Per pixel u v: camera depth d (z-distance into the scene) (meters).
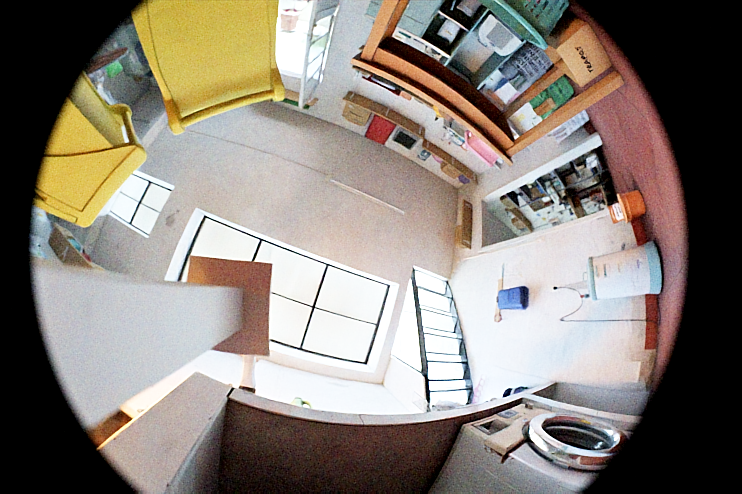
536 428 0.291
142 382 0.065
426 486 0.370
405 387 1.720
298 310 2.365
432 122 2.299
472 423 0.459
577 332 0.846
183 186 1.841
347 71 1.857
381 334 2.437
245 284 0.391
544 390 0.729
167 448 0.090
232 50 0.543
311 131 2.653
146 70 1.062
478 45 1.043
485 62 1.163
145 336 0.084
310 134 2.634
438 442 0.439
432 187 3.192
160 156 1.739
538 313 1.304
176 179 1.812
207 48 0.441
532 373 1.085
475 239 2.599
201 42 0.387
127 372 0.054
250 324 0.374
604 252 0.776
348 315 2.557
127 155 0.488
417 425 0.437
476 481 0.250
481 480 0.241
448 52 1.116
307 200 2.389
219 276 0.372
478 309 2.101
